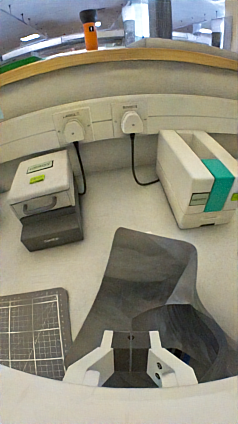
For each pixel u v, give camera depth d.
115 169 0.544
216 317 0.255
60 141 0.381
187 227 0.367
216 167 0.293
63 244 0.366
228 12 0.306
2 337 0.245
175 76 0.350
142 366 0.076
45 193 0.308
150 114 0.388
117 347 0.077
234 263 0.315
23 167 0.365
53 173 0.333
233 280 0.293
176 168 0.338
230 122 0.415
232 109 0.384
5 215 0.450
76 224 0.341
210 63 0.305
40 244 0.348
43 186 0.308
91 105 0.353
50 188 0.305
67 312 0.278
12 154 0.400
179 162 0.317
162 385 0.051
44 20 2.480
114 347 0.077
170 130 0.406
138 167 0.544
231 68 0.310
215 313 0.260
